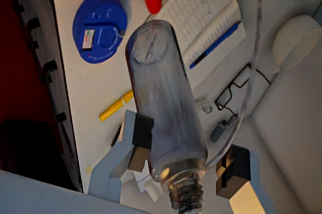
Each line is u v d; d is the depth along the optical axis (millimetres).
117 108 714
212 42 694
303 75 949
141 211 113
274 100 1090
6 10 1368
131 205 1100
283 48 801
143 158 140
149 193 1036
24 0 1012
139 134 135
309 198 1085
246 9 691
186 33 632
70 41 523
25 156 1824
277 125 1115
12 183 105
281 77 1029
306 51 858
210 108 908
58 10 468
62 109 1006
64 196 108
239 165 141
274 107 1101
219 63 811
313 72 914
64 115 983
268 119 1147
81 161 852
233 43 744
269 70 994
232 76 902
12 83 1692
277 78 1046
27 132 1925
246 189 141
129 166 147
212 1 598
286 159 1128
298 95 989
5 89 1700
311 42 842
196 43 673
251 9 700
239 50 810
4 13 1373
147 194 1117
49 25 705
